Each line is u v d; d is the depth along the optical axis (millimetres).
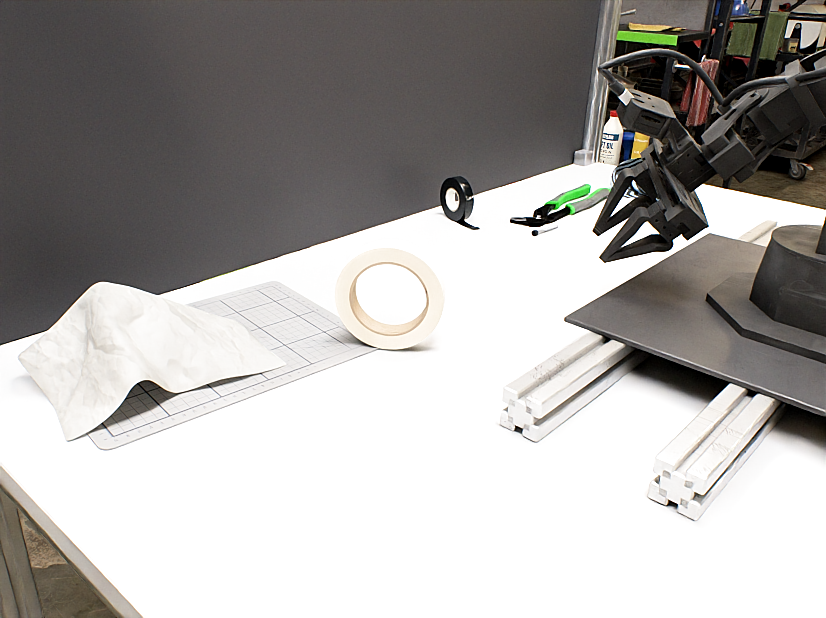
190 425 638
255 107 901
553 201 1234
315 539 518
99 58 742
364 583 482
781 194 4048
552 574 495
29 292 762
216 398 674
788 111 702
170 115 820
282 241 1000
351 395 690
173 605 461
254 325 810
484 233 1118
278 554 503
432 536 524
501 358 764
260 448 611
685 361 676
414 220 1164
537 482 582
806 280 705
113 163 787
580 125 1506
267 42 885
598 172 1474
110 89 760
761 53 4141
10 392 677
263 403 673
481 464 601
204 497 554
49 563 1447
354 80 1008
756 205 1299
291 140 958
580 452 620
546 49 1330
